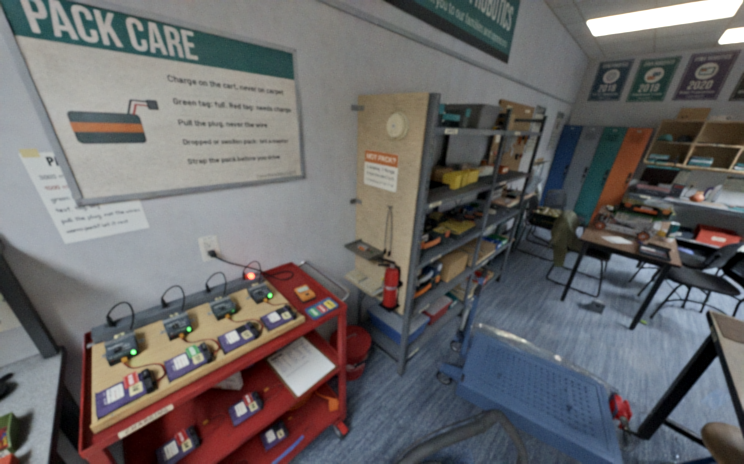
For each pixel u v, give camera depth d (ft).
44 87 2.298
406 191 4.419
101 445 2.047
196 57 2.948
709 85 12.365
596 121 15.512
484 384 5.312
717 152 12.684
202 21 2.903
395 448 4.691
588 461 4.357
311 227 4.866
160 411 2.290
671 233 8.052
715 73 12.166
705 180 13.178
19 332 2.673
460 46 6.289
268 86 3.567
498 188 9.878
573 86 14.542
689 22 9.632
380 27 4.545
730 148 12.390
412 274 4.925
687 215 13.901
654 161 13.269
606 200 14.982
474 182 6.461
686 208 13.864
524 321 7.982
